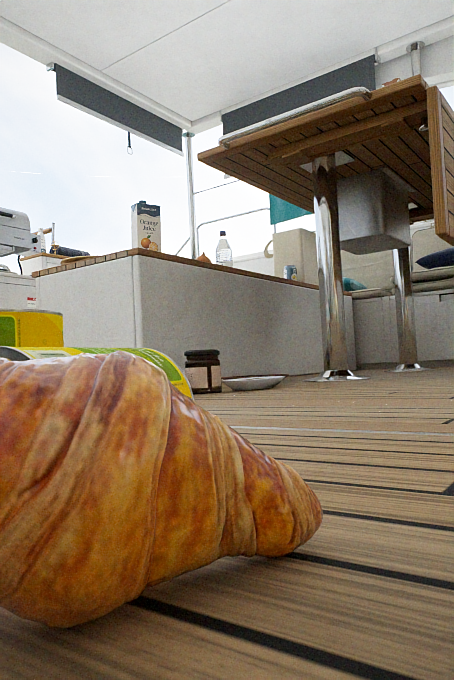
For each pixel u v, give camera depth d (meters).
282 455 0.362
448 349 2.736
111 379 0.126
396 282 2.302
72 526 0.112
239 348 2.038
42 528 0.112
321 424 0.526
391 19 3.261
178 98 4.066
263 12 3.131
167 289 1.723
